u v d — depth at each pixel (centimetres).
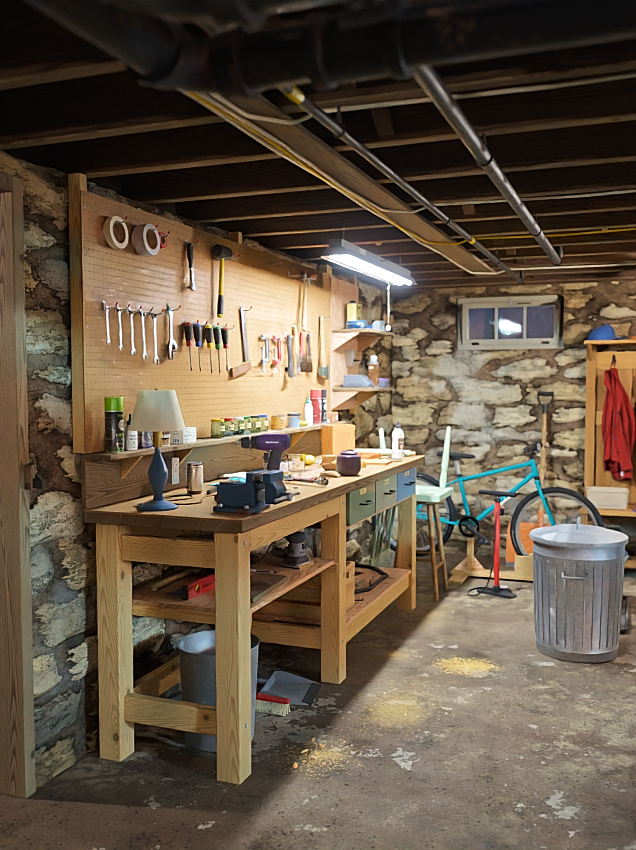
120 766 292.2
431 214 373.6
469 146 222.6
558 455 620.1
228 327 385.4
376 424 627.2
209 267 367.4
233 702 277.7
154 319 323.2
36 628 277.2
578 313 611.0
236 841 244.5
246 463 406.3
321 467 412.2
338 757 298.8
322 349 491.1
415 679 376.6
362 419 592.7
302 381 471.0
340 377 531.8
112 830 250.6
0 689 271.0
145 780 281.9
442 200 330.7
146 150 278.5
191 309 353.4
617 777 283.3
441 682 372.8
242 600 277.6
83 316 285.1
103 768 290.7
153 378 326.8
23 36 194.5
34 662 275.4
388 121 243.0
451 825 253.0
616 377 585.3
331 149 252.6
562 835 247.3
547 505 558.0
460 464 647.8
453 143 286.2
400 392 661.3
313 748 306.2
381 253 470.5
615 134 267.5
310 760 296.5
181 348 346.3
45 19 192.0
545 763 293.8
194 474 327.7
